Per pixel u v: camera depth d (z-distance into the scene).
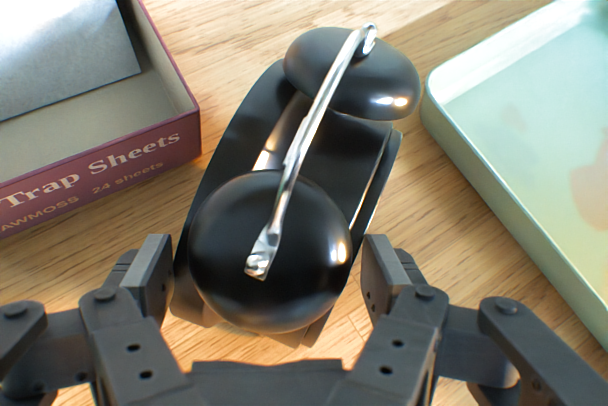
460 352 0.125
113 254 0.259
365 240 0.167
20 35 0.251
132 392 0.086
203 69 0.306
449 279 0.284
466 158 0.288
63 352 0.118
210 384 0.097
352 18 0.338
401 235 0.289
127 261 0.153
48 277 0.251
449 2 0.357
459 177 0.308
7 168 0.262
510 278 0.290
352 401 0.082
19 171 0.263
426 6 0.353
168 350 0.097
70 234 0.260
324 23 0.333
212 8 0.323
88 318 0.115
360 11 0.342
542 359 0.106
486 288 0.286
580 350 0.282
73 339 0.118
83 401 0.234
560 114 0.333
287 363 0.105
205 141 0.290
